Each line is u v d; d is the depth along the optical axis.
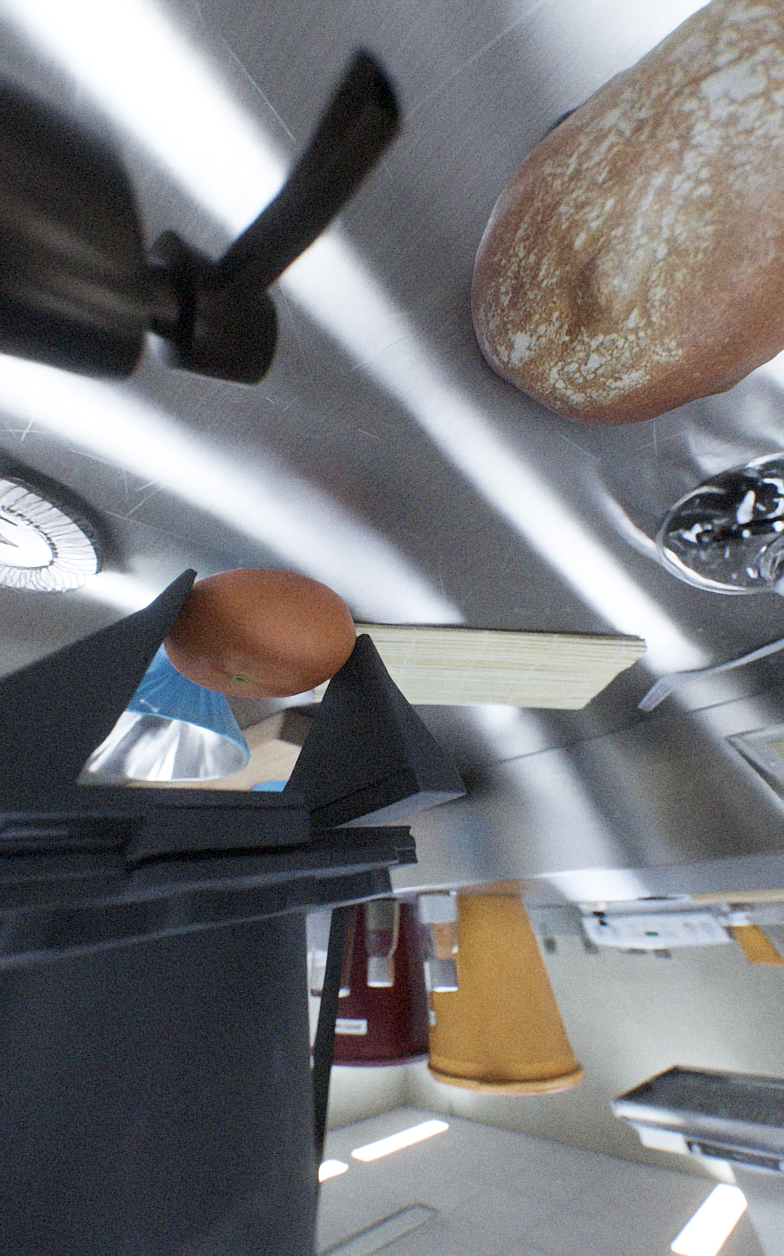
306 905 0.068
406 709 0.125
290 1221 0.051
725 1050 3.153
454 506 0.194
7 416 0.158
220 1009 0.060
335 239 0.120
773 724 0.326
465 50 0.095
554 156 0.087
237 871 0.059
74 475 0.178
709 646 0.291
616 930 2.269
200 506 0.192
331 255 0.122
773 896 1.755
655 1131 1.640
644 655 0.299
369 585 0.236
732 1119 1.473
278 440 0.167
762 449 0.173
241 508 0.193
